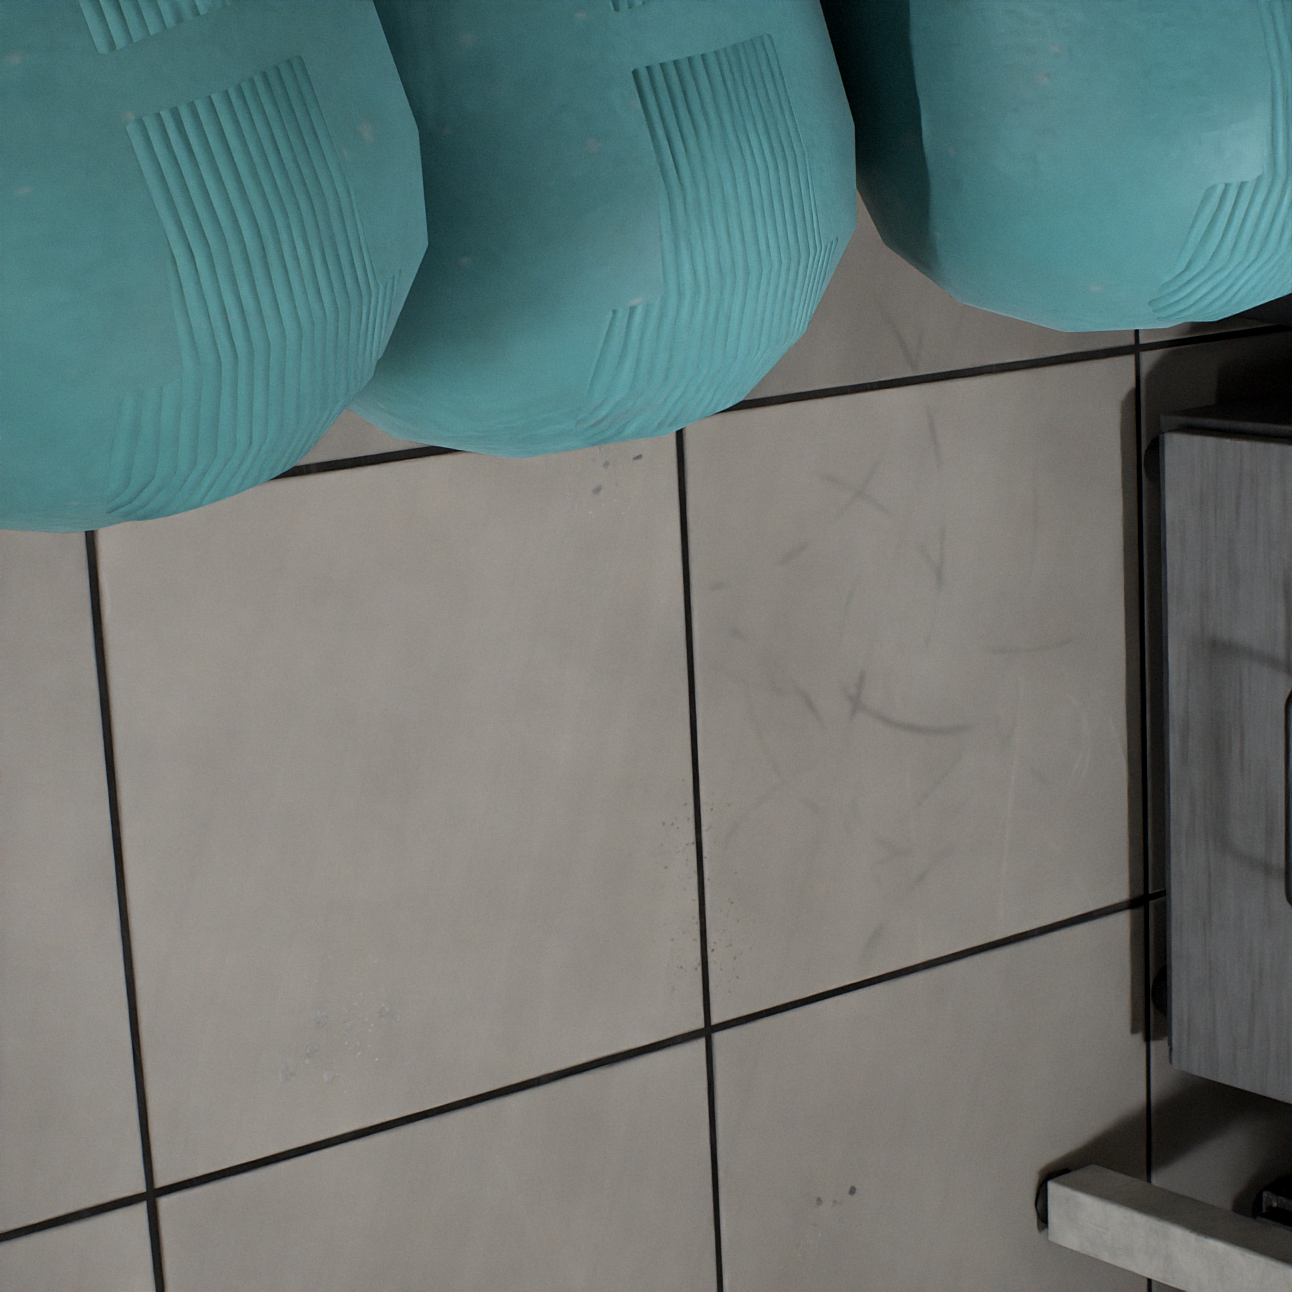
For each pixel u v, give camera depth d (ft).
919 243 0.307
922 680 5.640
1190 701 5.765
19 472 0.236
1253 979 5.756
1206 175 0.289
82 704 4.592
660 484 5.206
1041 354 5.712
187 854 4.740
